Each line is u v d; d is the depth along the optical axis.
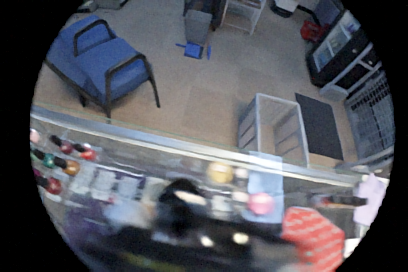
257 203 0.348
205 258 0.059
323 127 1.802
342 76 1.723
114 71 0.832
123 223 0.099
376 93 1.715
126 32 1.856
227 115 1.602
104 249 0.077
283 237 0.086
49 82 1.360
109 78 0.842
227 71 1.876
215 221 0.109
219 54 1.984
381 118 1.505
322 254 0.306
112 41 1.103
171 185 0.197
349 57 1.606
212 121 1.537
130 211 0.234
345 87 1.992
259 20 2.624
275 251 0.076
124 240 0.094
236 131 1.542
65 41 1.039
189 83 1.683
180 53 1.856
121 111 1.394
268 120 1.575
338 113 1.987
